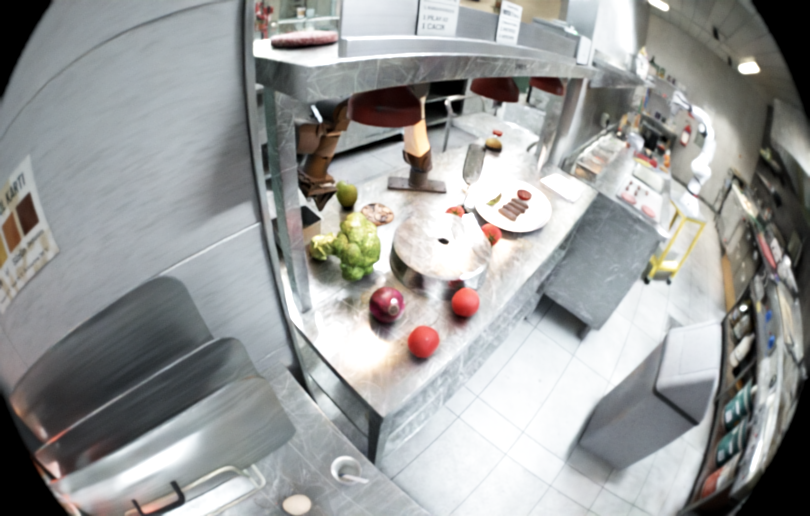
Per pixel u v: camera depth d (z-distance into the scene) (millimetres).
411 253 761
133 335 270
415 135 917
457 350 657
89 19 101
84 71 139
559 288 1733
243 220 410
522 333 1786
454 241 808
